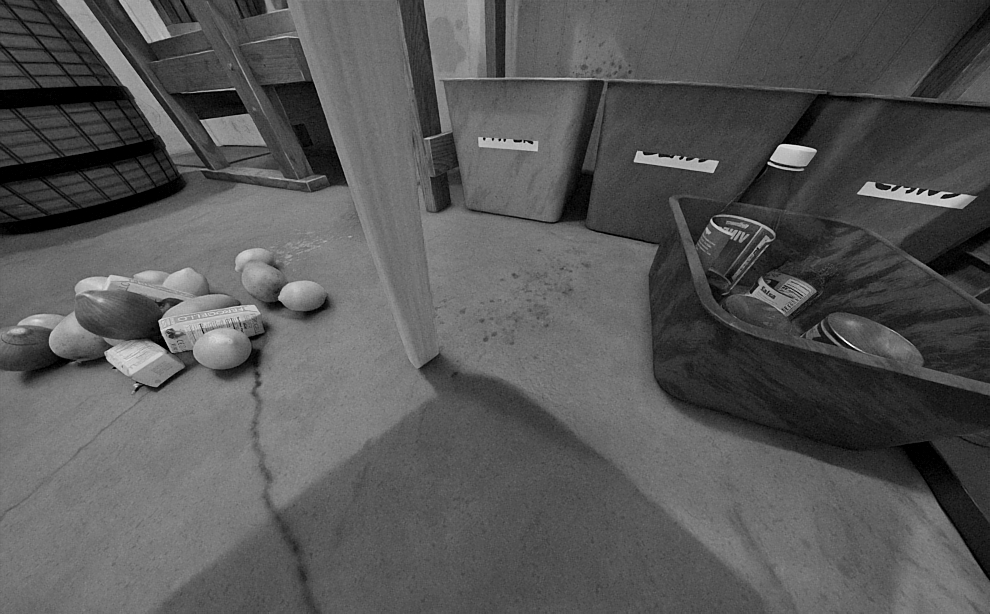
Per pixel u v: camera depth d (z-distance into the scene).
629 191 0.529
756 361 0.216
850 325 0.257
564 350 0.364
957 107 0.286
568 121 0.480
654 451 0.265
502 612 0.182
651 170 0.484
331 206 0.774
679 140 0.432
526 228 0.641
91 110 0.681
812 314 0.372
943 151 0.315
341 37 0.090
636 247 0.576
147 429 0.277
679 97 0.392
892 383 0.180
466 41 0.843
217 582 0.190
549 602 0.186
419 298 0.242
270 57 0.615
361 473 0.251
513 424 0.289
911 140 0.320
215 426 0.282
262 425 0.284
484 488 0.243
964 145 0.304
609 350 0.364
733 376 0.240
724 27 0.614
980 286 0.374
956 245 0.379
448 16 0.812
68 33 0.639
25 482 0.235
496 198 0.664
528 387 0.323
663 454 0.263
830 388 0.206
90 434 0.272
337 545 0.210
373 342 0.376
